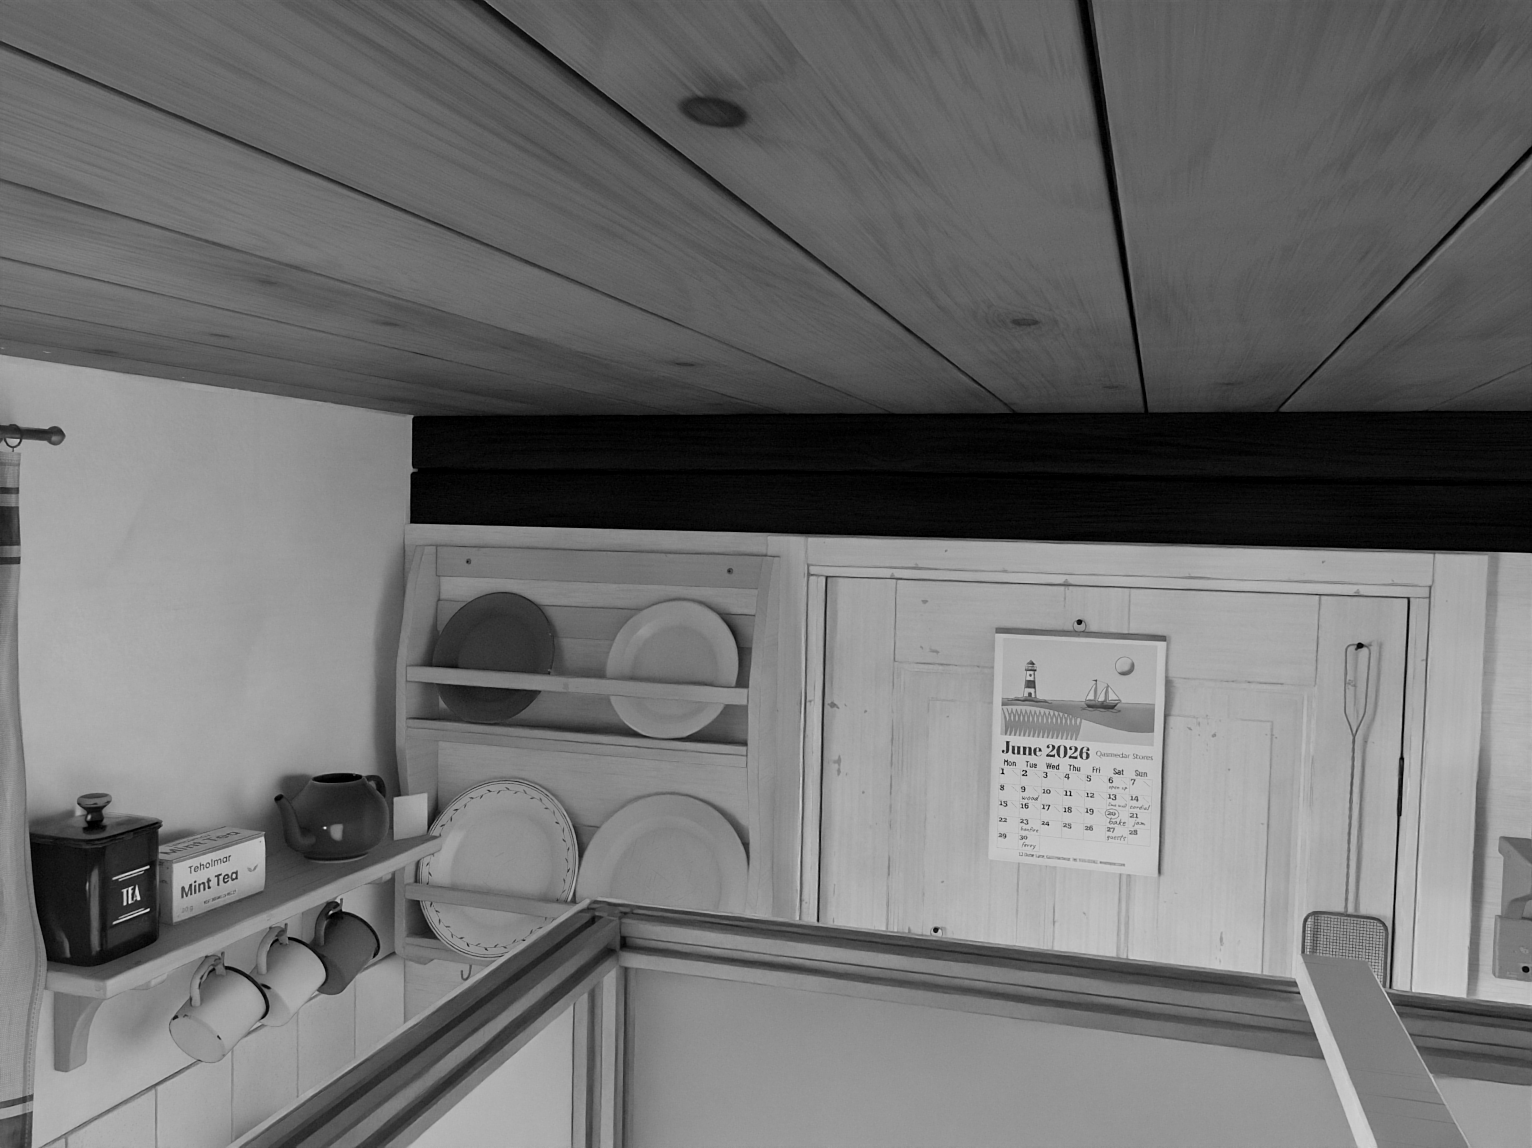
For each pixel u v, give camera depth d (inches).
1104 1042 27.56
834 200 21.17
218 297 32.51
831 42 14.15
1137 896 61.54
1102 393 51.47
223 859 53.00
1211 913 60.14
